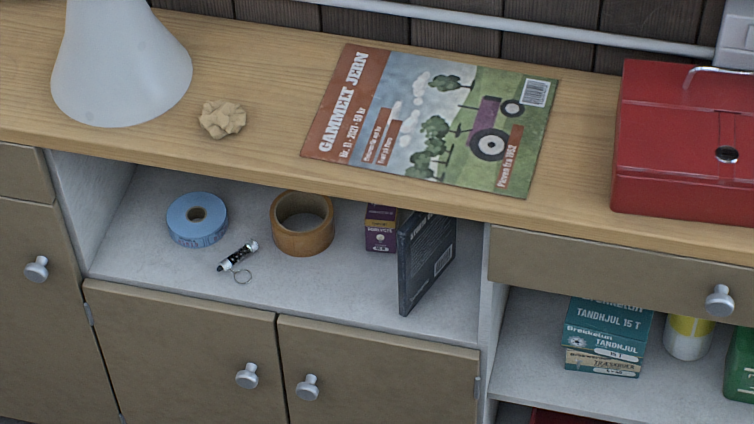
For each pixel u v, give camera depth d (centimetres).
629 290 172.9
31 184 186.7
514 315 213.8
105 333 212.0
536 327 212.3
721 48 168.1
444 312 197.0
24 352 222.8
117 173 208.9
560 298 215.6
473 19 177.9
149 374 218.4
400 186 170.1
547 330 211.9
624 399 203.6
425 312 197.1
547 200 167.9
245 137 176.1
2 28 190.7
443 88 180.1
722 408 202.1
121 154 176.9
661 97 166.5
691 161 159.8
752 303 169.0
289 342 201.3
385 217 198.9
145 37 175.0
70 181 191.5
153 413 228.0
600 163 171.5
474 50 184.5
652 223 165.1
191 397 220.8
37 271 197.3
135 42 173.9
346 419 214.2
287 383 210.2
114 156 177.5
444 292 199.3
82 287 203.6
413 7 179.4
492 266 175.9
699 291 169.7
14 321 216.0
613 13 173.8
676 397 203.5
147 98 177.5
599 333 198.4
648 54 177.6
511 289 217.0
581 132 174.9
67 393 229.9
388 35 186.4
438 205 169.3
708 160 159.9
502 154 172.4
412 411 207.6
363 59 184.0
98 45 172.5
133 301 203.1
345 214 209.2
